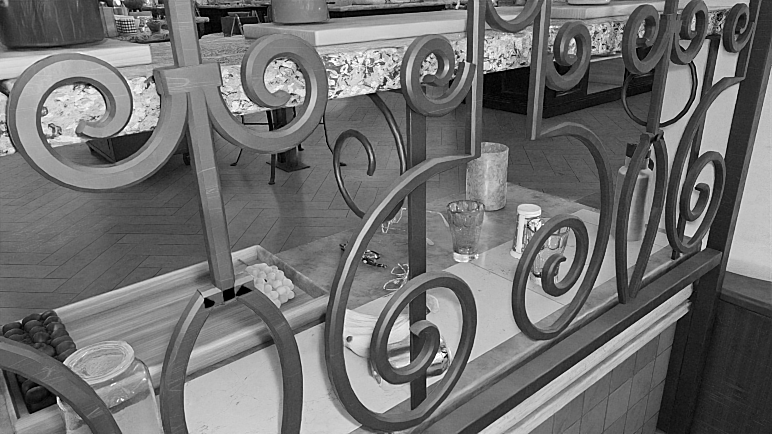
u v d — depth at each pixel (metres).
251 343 0.974
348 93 0.570
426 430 0.800
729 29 1.015
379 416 0.696
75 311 1.056
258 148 0.486
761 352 1.328
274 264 1.214
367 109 5.792
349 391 0.645
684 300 1.366
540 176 3.680
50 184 3.813
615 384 1.282
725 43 1.034
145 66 0.496
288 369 0.579
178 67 0.427
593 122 5.002
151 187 3.695
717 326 1.393
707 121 1.416
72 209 3.361
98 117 0.431
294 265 1.261
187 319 0.492
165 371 0.495
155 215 3.234
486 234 1.386
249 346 0.973
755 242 1.396
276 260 1.202
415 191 0.668
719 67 1.362
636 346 1.245
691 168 1.102
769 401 1.344
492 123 5.074
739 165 1.212
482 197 1.512
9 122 0.370
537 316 1.041
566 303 1.080
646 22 0.846
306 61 0.492
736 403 1.407
